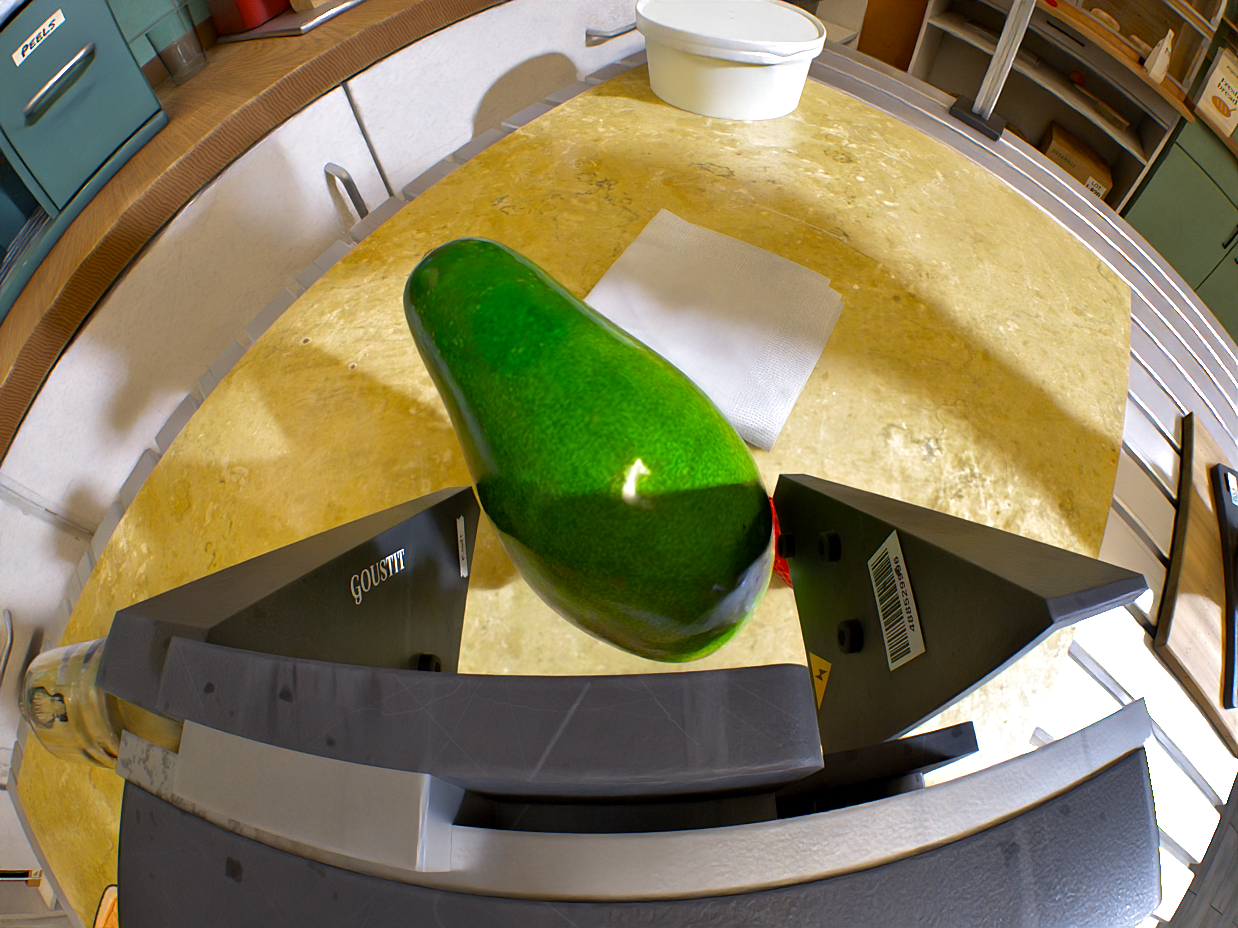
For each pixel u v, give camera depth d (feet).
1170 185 2.801
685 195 1.009
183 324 1.103
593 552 0.363
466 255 0.382
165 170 0.760
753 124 1.128
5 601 0.715
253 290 1.270
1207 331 0.929
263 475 0.796
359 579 0.228
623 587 0.369
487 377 0.372
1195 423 0.749
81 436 0.912
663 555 0.361
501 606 0.710
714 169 1.046
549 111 1.171
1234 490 0.641
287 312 0.939
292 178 1.141
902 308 0.890
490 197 1.030
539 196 1.022
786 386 0.810
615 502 0.355
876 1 4.750
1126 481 0.750
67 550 0.971
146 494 0.791
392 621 0.260
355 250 0.994
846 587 0.288
